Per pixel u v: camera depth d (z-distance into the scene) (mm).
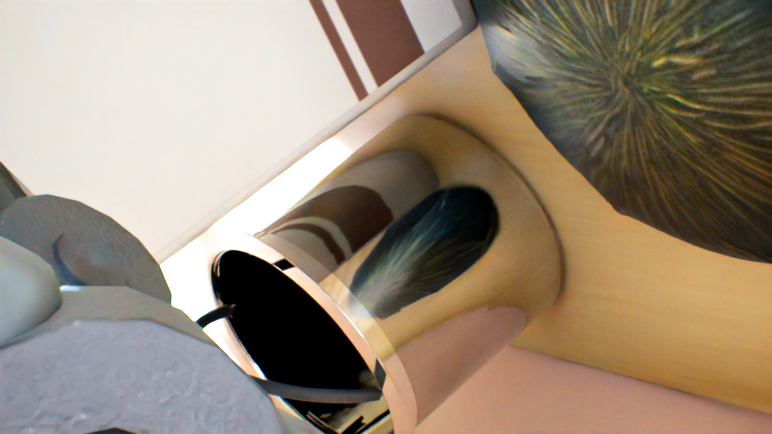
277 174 337
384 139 406
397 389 361
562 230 398
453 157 392
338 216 381
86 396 69
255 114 331
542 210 396
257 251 372
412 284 374
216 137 326
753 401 380
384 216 380
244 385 71
